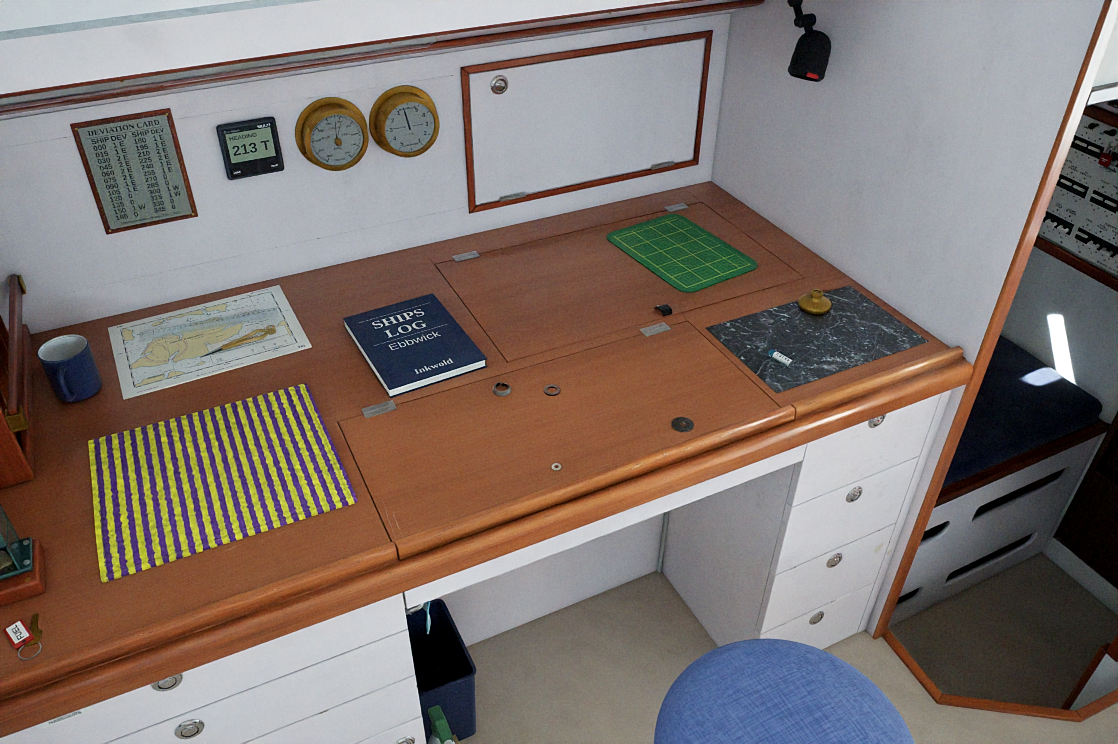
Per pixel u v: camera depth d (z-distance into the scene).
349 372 1.605
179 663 1.139
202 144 1.646
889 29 1.609
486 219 2.022
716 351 1.664
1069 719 1.964
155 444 1.439
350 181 1.821
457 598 2.003
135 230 1.678
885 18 1.610
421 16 1.197
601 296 1.815
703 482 1.497
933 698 2.011
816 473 1.647
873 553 1.948
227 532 1.287
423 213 1.940
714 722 1.309
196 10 1.069
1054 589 2.763
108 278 1.705
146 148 1.600
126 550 1.258
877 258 1.796
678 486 1.419
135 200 1.643
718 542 1.983
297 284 1.846
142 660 1.120
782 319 1.749
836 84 1.769
